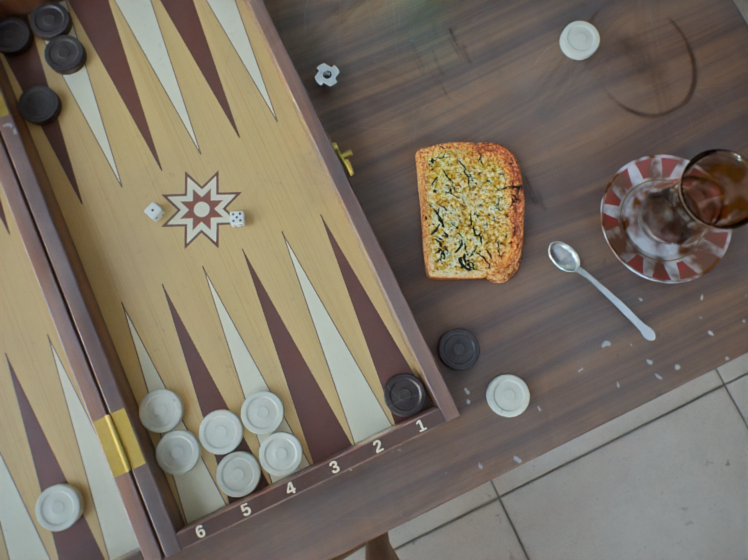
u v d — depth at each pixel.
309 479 0.464
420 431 0.472
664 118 0.557
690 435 0.980
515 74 0.561
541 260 0.532
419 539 0.945
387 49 0.563
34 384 0.500
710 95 0.562
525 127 0.553
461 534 0.948
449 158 0.534
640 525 0.955
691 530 0.955
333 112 0.551
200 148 0.537
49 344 0.505
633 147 0.552
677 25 0.573
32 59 0.548
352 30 0.565
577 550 0.947
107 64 0.548
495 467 0.502
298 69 0.558
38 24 0.545
